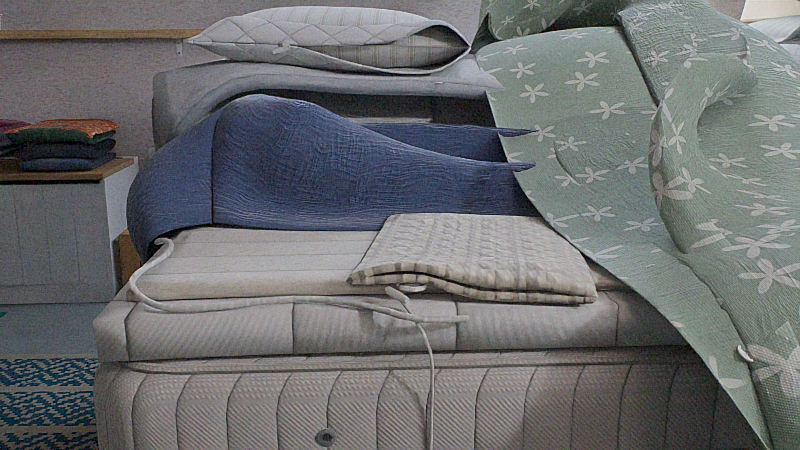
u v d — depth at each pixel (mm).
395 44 1269
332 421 697
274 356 712
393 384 699
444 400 699
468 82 1253
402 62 1311
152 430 691
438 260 742
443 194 1040
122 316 698
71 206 2595
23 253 2622
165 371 693
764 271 668
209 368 694
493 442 710
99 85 2928
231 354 703
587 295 699
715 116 1087
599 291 753
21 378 2054
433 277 717
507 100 1233
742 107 1095
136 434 694
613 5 1594
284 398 692
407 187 1033
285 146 986
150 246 1074
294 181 1007
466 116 1335
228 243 899
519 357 712
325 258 832
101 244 2628
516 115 1202
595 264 806
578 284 708
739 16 2990
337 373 701
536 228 920
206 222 970
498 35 1726
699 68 923
